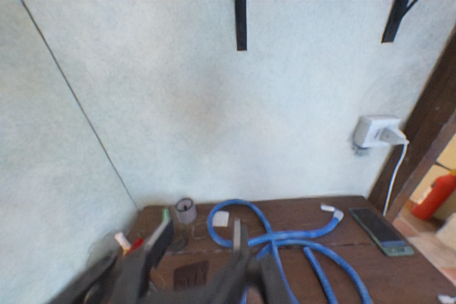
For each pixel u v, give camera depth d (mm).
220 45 356
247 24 338
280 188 584
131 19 329
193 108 426
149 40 348
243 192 590
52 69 357
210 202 613
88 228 420
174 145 482
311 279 375
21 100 302
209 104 422
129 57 363
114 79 386
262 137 475
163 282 384
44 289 321
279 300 81
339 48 364
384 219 507
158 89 400
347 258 411
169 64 372
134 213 605
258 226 507
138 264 102
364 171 551
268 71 385
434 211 1218
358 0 323
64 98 378
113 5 318
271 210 561
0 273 264
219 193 590
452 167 1173
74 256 381
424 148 421
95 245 437
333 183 577
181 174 540
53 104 355
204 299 77
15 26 299
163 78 387
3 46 282
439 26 347
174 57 365
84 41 347
